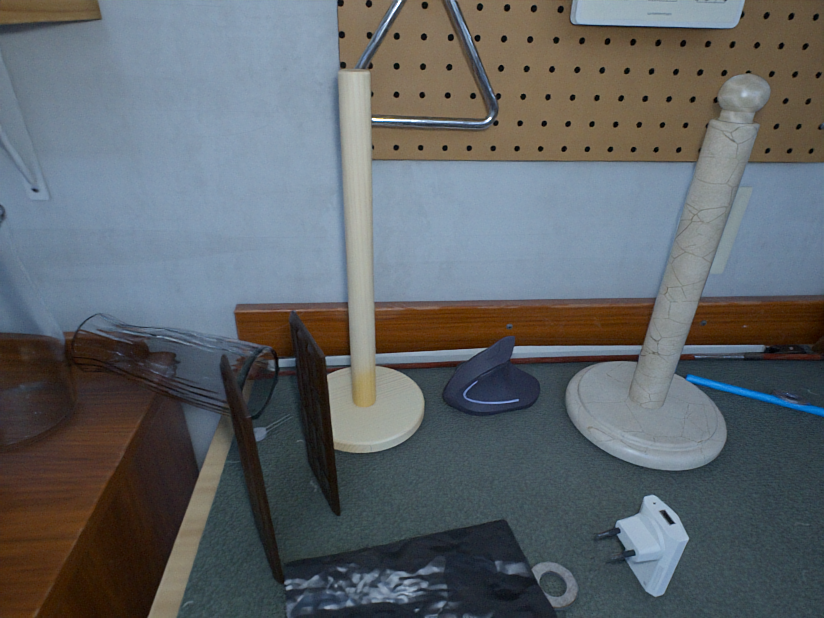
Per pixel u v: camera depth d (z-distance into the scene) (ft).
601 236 2.075
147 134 1.753
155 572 1.966
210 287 2.057
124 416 1.795
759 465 1.698
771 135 1.843
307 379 1.364
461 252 2.064
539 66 1.670
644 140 1.817
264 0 1.585
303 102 1.740
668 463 1.638
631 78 1.710
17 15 1.189
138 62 1.643
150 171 1.815
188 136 1.766
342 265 2.052
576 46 1.648
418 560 1.335
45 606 1.253
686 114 1.783
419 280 2.112
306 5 1.600
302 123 1.773
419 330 2.157
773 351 2.243
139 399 1.873
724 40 1.673
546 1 1.579
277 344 2.138
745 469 1.681
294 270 2.047
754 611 1.281
